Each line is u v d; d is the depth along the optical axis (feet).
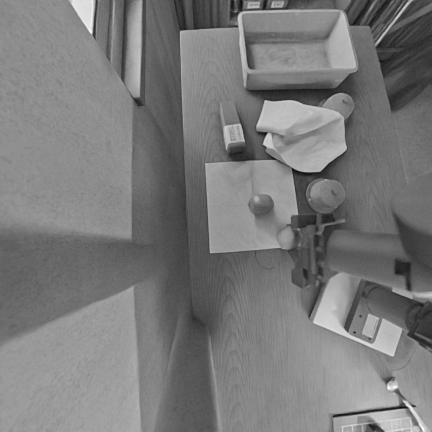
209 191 0.905
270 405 0.800
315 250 0.440
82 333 0.619
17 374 0.402
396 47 3.818
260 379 0.813
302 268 0.469
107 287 0.793
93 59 0.765
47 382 0.473
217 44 1.005
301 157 0.921
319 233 0.430
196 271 0.868
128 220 1.045
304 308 0.848
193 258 0.875
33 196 0.480
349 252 0.383
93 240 0.725
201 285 0.861
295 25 0.922
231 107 0.853
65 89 0.605
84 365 0.612
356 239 0.382
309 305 0.849
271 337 0.834
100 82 0.814
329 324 0.802
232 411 0.798
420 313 0.571
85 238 0.679
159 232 1.616
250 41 0.995
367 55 0.998
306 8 2.634
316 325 0.839
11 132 0.427
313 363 0.820
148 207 1.383
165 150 1.978
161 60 1.968
